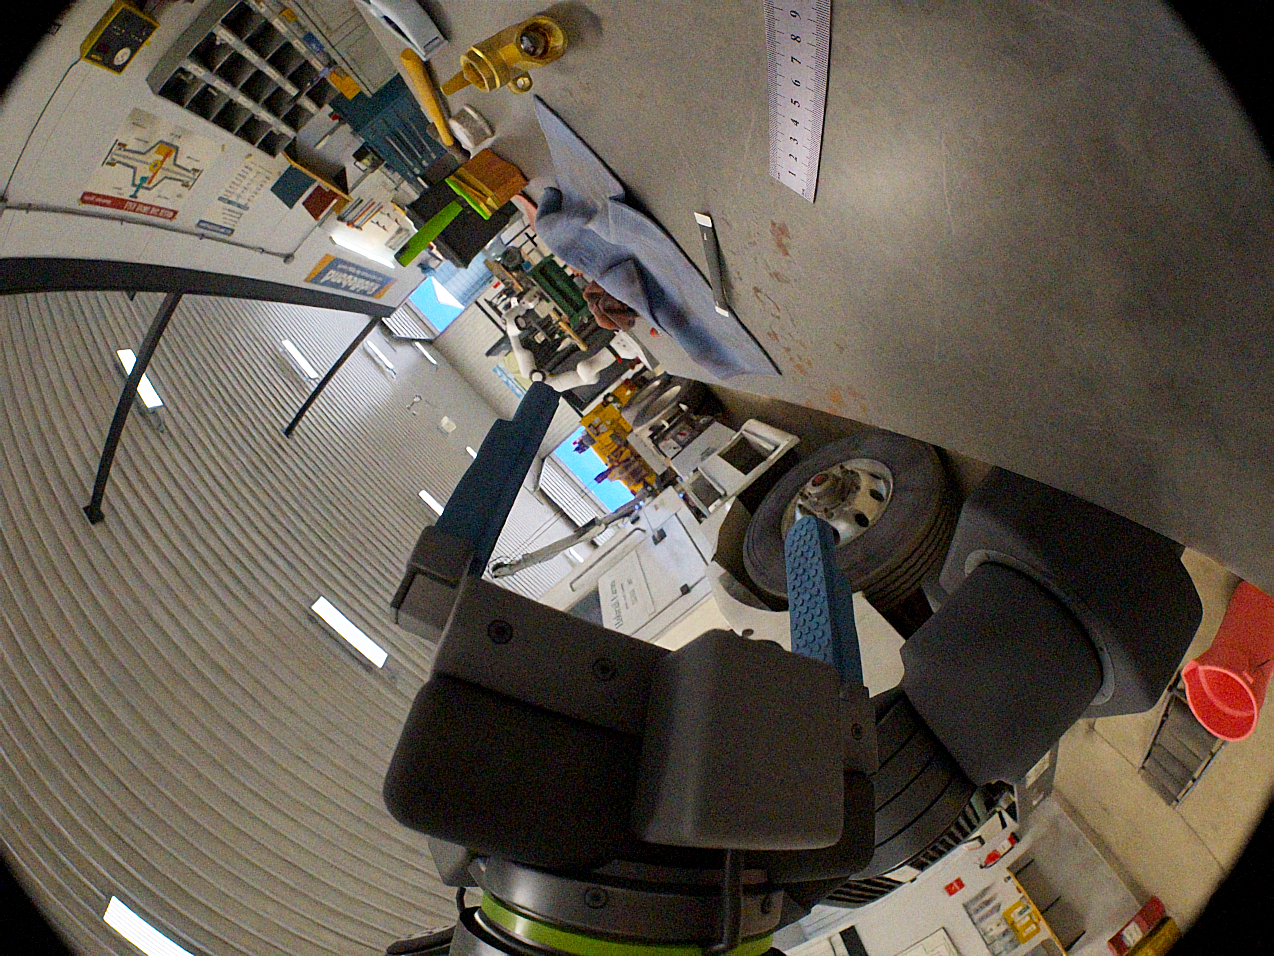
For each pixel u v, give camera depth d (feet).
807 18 0.259
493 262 39.807
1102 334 0.246
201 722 8.063
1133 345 0.212
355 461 26.344
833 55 0.285
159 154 3.415
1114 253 0.180
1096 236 0.189
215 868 4.988
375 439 30.837
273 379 23.248
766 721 0.201
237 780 7.825
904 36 0.202
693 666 0.224
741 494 8.121
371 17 1.054
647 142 0.758
